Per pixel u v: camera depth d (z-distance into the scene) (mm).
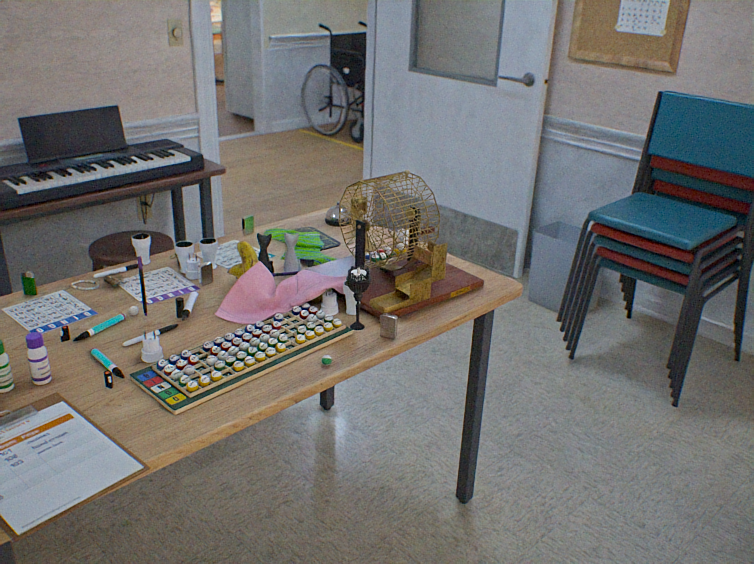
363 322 1688
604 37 3193
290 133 6378
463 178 3772
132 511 2129
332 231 2212
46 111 2856
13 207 2485
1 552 1137
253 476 2288
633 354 3064
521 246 3636
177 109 3250
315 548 2024
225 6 6530
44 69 2799
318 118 6695
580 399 2743
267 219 4396
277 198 4760
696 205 2906
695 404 2737
